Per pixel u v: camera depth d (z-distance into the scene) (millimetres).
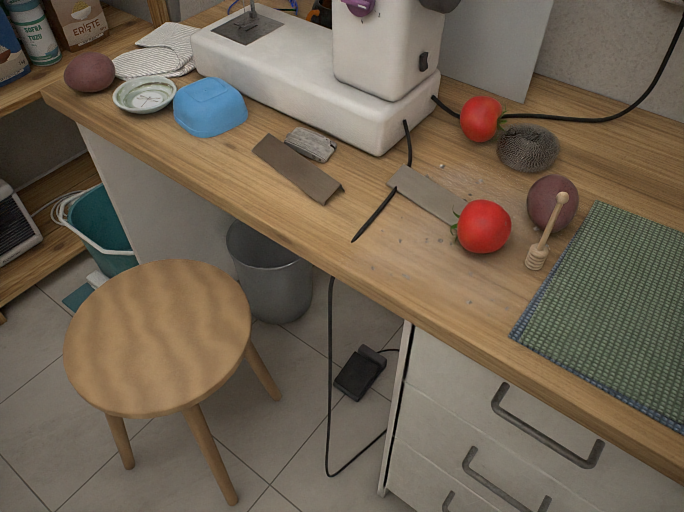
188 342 900
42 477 1192
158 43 940
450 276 608
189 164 740
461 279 605
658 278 599
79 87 830
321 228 658
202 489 1175
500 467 739
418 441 858
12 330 1449
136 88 845
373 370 1316
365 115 706
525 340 546
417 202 683
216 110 765
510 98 844
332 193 684
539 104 837
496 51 807
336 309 1495
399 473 1003
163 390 842
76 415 1289
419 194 687
